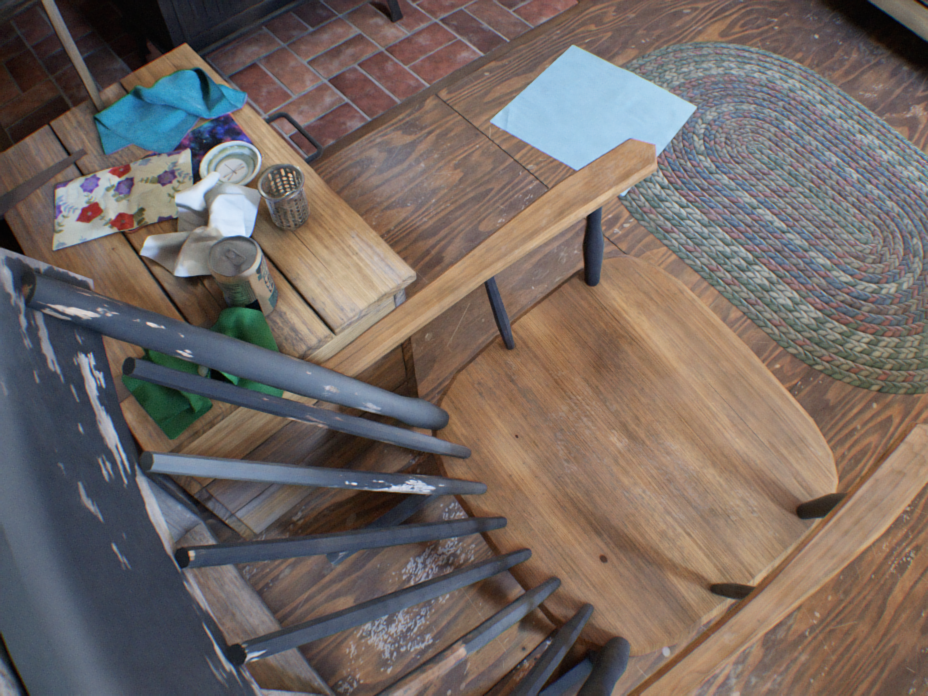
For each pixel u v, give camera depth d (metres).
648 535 0.948
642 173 0.909
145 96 1.131
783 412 0.981
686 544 0.936
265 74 1.932
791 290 1.631
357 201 1.727
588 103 1.899
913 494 0.718
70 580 0.337
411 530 0.708
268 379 0.678
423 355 1.537
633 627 0.907
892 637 1.264
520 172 1.779
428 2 2.089
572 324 1.072
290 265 1.020
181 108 1.138
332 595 1.300
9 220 1.055
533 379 1.049
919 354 1.558
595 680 0.722
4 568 0.311
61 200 1.070
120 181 1.087
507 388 1.049
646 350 1.042
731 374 1.011
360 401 0.826
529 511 0.981
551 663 0.664
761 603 0.688
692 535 0.939
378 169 1.776
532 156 1.805
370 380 1.195
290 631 0.446
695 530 0.941
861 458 1.441
